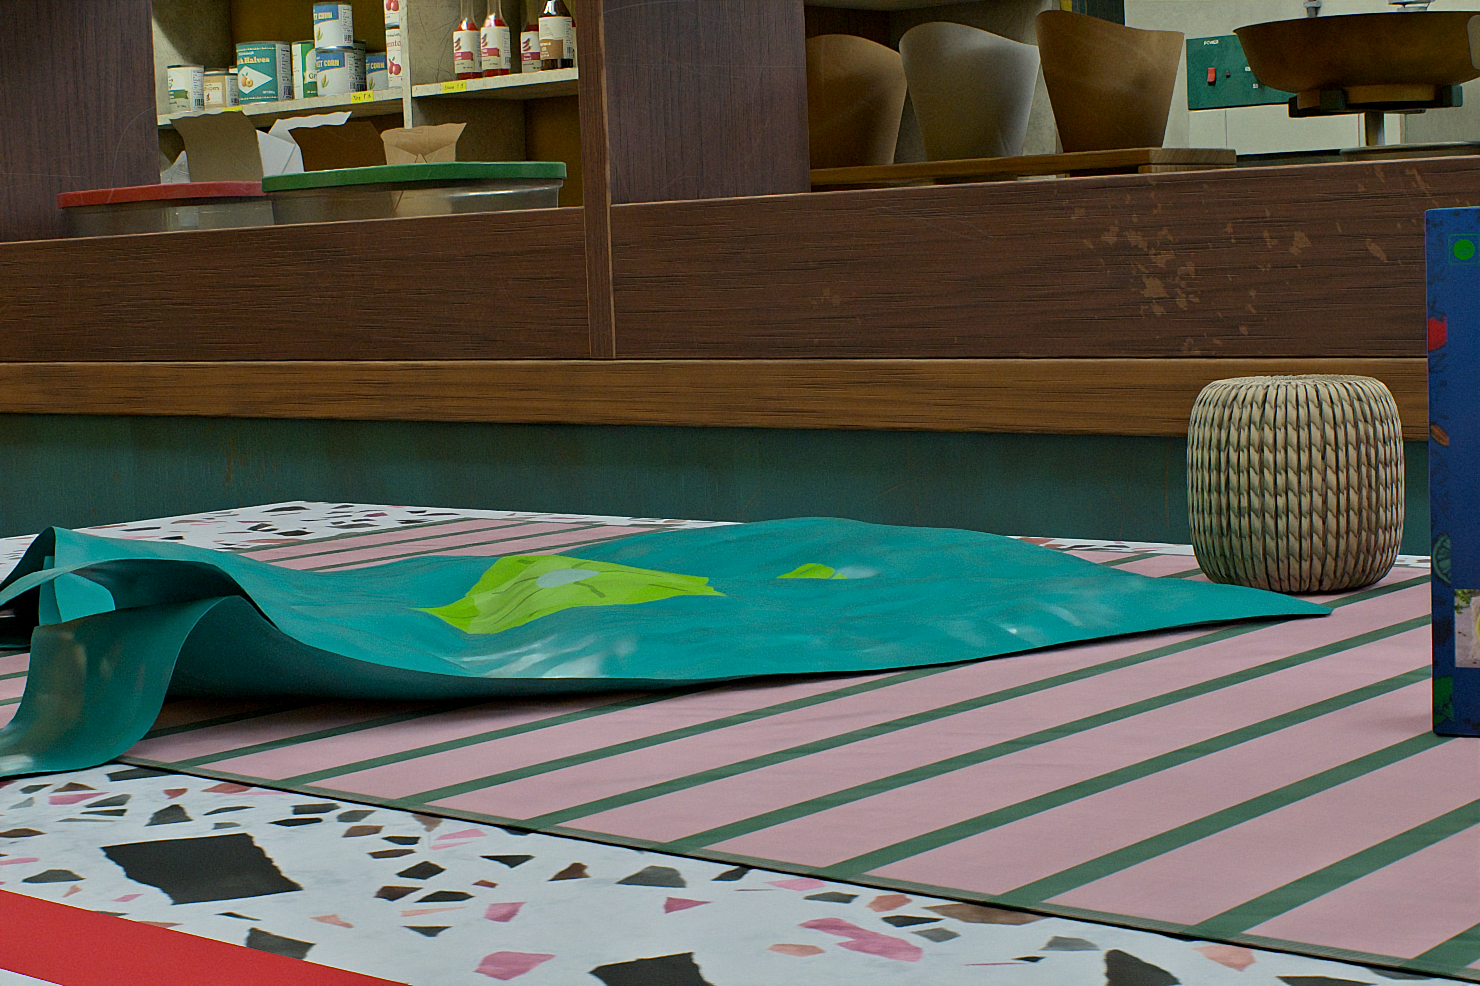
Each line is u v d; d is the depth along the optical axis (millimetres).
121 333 1816
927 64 1615
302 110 4610
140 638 678
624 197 1491
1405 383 1157
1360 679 717
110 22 2027
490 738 680
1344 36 1436
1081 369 1274
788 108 1598
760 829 560
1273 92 7428
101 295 1828
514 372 1546
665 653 756
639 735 676
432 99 4421
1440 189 1139
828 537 1007
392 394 1623
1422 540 1171
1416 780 582
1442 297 619
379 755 662
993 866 518
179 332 1770
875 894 504
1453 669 627
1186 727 657
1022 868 515
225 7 5109
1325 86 1473
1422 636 788
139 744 690
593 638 778
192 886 532
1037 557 953
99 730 680
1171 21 8389
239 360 1729
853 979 445
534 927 489
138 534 1272
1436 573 627
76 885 536
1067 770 610
